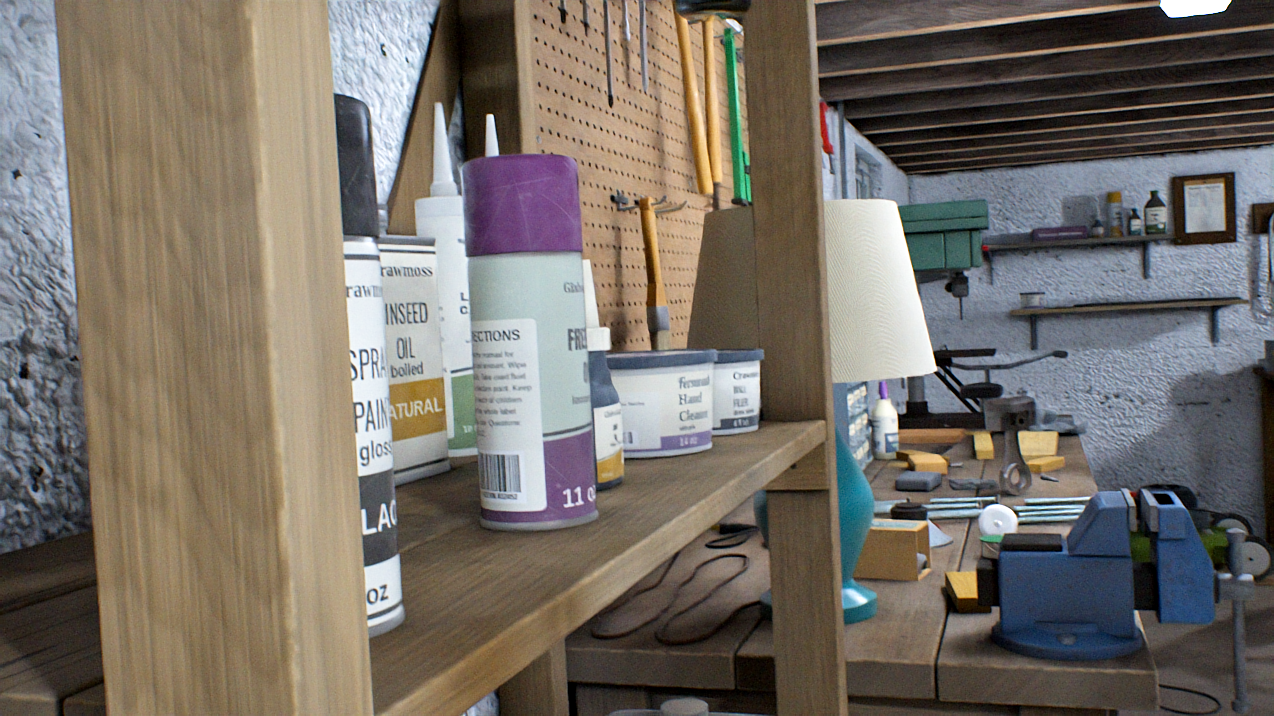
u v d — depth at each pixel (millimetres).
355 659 340
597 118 1545
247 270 310
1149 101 4006
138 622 328
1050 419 3054
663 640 1332
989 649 1247
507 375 637
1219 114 4321
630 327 1641
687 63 1775
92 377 327
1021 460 2162
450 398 991
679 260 1884
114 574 329
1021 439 2780
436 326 897
